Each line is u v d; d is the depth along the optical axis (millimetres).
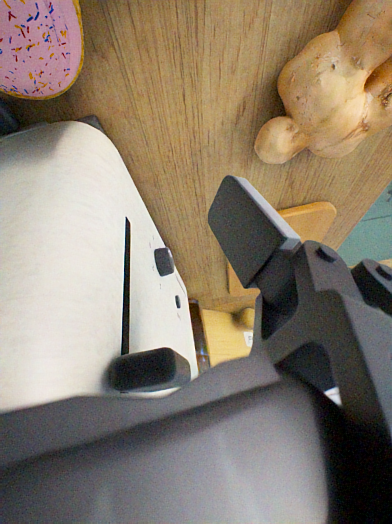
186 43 127
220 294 442
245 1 117
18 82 90
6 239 82
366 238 572
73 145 120
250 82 147
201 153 184
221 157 190
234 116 164
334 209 255
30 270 75
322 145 154
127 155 176
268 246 61
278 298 60
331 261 52
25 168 108
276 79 148
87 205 102
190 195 220
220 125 168
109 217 113
